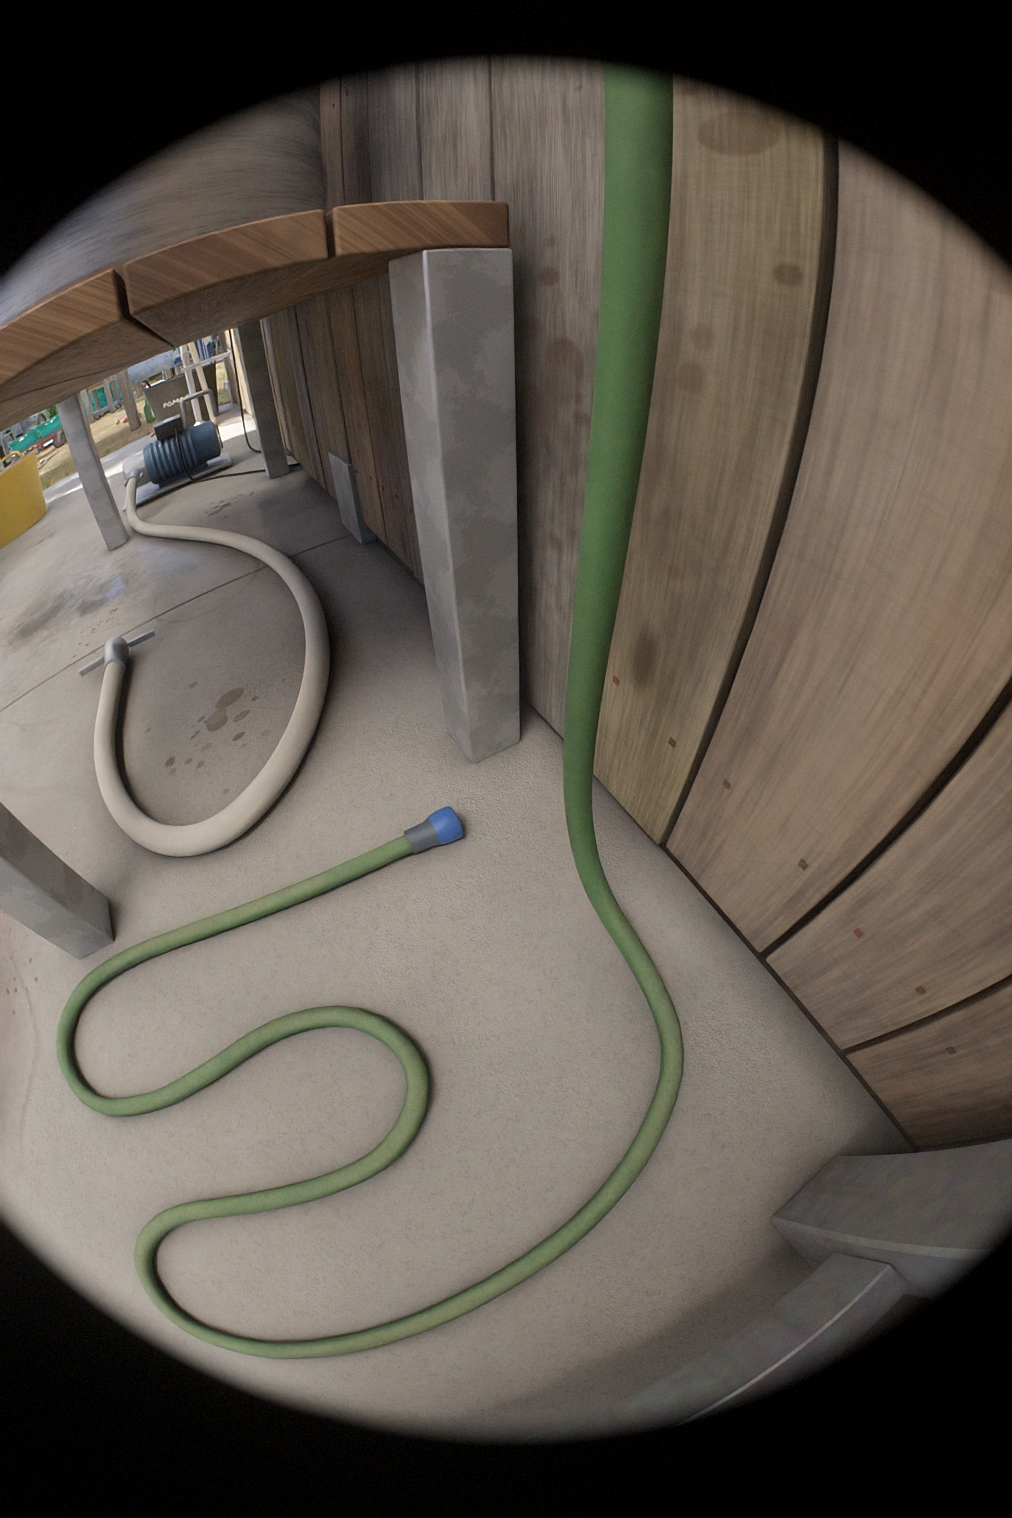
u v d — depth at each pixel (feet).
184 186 0.398
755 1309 0.615
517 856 1.563
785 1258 0.712
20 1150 0.726
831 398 0.485
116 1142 0.880
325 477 3.145
